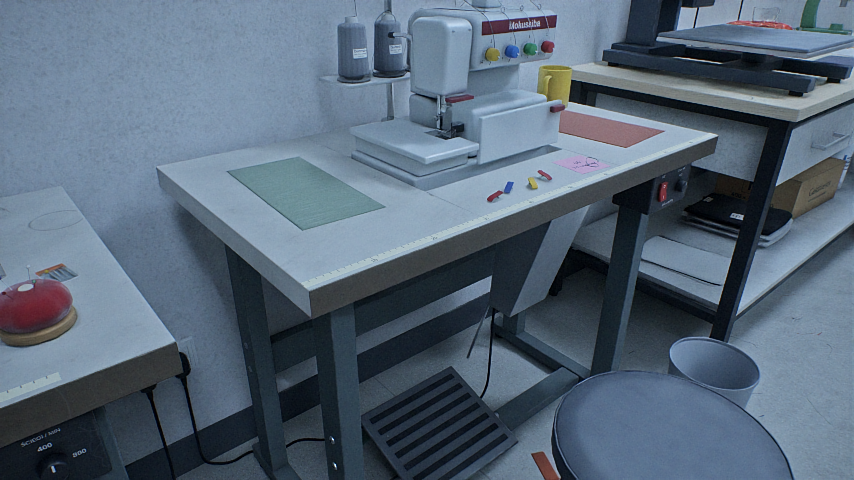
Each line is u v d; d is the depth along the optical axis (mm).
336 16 1200
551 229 1002
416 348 1757
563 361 1663
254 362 1160
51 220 823
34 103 916
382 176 993
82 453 564
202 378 1303
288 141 1172
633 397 938
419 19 951
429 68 964
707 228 2047
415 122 1129
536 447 1438
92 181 1011
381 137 1011
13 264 708
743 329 1897
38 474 533
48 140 946
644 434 866
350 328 837
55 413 519
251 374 1202
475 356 1761
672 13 1752
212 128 1115
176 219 1133
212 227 874
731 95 1398
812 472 1375
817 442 1459
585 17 1725
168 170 1013
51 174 966
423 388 1443
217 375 1327
